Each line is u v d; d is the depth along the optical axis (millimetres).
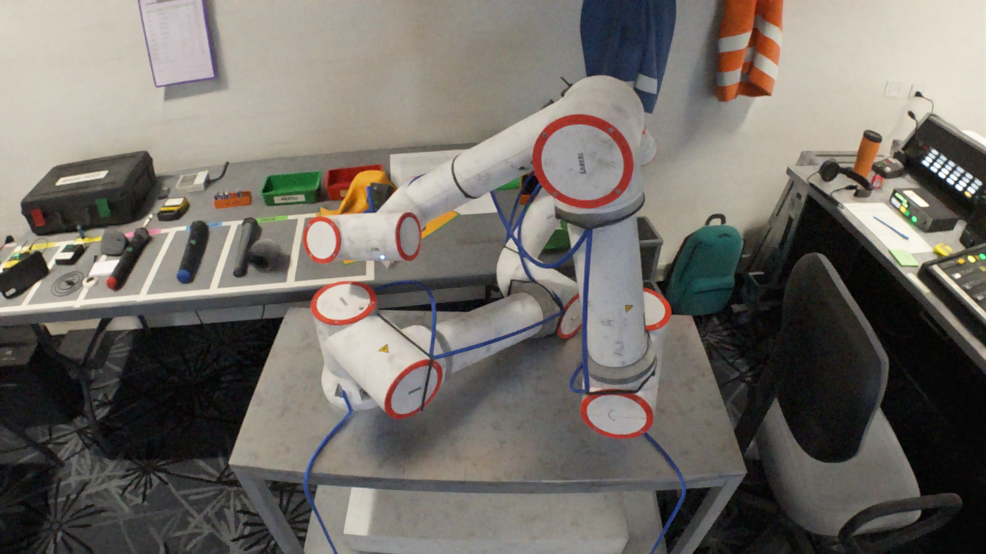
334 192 1588
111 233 1346
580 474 925
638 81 1772
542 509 1291
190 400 1884
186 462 1668
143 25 1451
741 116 2084
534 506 1297
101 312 1211
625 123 611
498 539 1224
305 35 1626
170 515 1500
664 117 2035
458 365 960
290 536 1113
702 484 940
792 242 2018
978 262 1313
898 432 1803
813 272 964
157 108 1650
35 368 1541
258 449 935
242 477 933
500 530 1243
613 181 619
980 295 1199
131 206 1488
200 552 1416
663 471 928
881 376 799
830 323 885
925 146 1841
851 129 2210
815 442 975
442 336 931
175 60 1548
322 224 899
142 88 1595
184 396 1896
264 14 1555
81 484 1531
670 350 1170
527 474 924
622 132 589
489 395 1064
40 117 1545
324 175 1736
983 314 1162
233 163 1809
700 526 1047
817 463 1164
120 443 1690
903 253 1447
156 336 2137
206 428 1790
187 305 1251
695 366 1132
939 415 1693
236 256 1341
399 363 845
